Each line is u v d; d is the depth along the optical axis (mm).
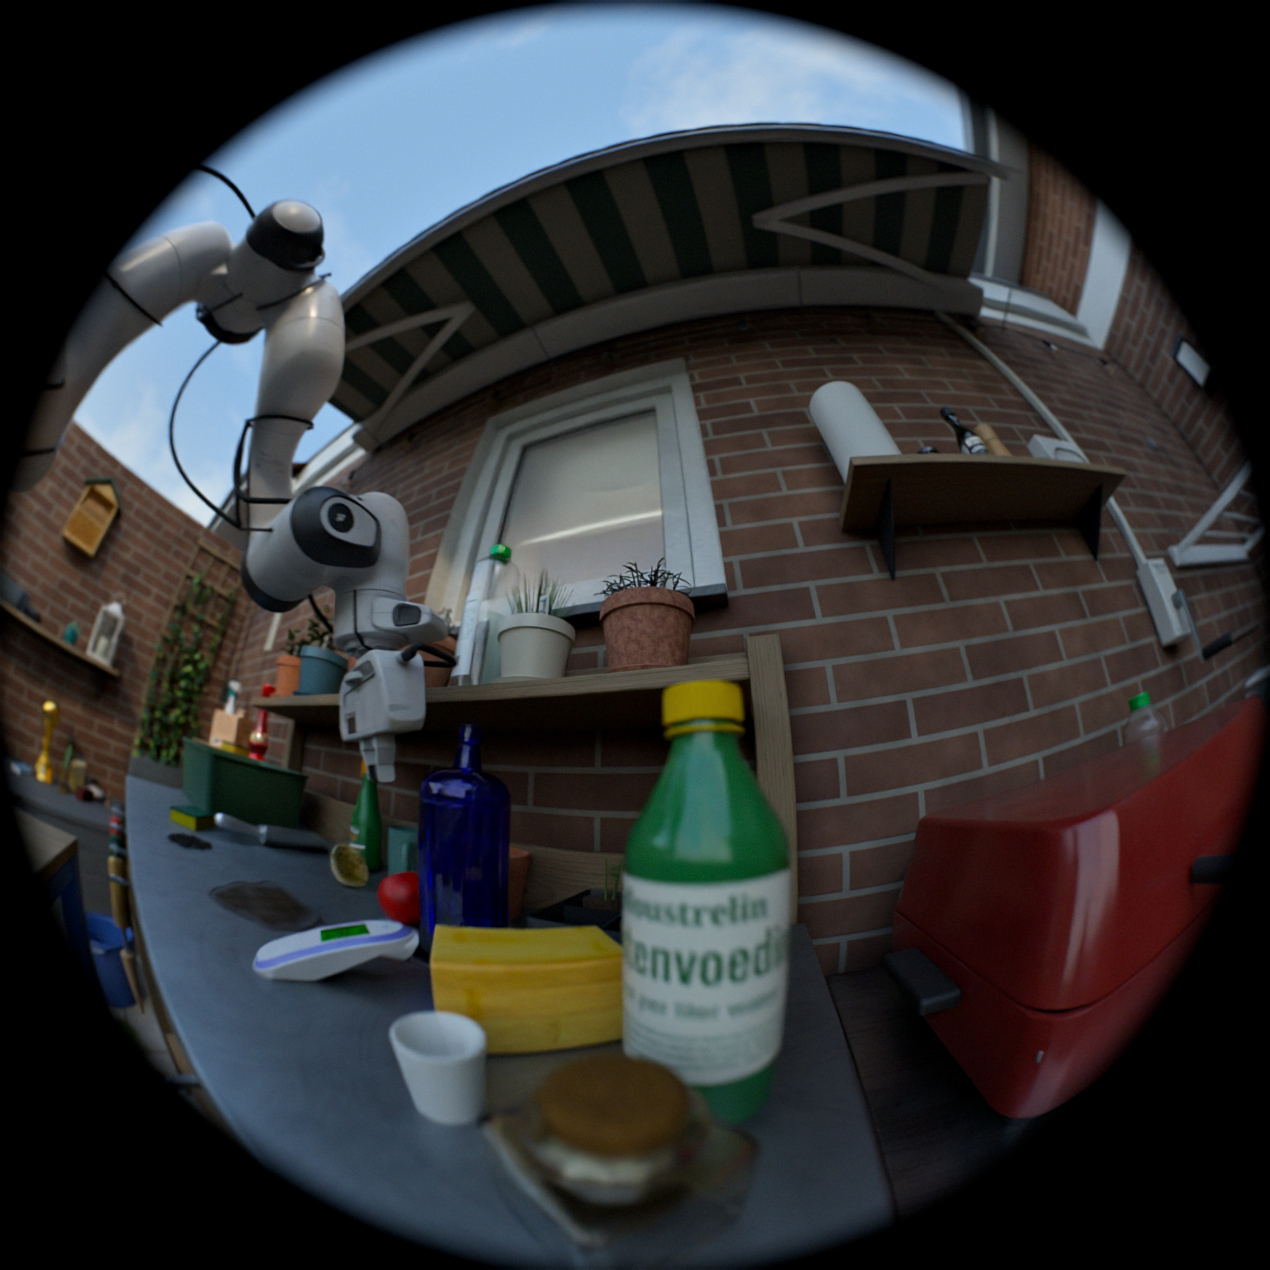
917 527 506
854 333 753
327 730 754
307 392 259
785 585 545
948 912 170
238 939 118
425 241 564
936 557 478
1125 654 277
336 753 714
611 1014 149
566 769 539
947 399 578
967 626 426
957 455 371
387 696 274
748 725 487
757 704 448
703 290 848
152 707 769
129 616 670
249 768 444
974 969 109
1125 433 342
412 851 405
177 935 71
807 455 625
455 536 904
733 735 159
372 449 1355
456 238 613
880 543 512
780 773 408
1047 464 312
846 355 719
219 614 1202
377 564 342
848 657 476
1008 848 131
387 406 1131
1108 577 326
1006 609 407
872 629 477
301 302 199
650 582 467
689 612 442
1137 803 60
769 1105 74
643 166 462
